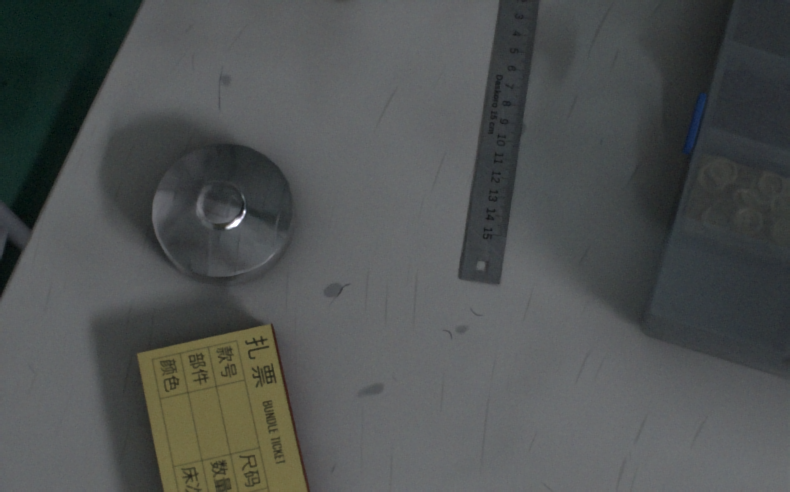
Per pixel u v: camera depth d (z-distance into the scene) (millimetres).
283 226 717
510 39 764
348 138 748
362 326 719
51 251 730
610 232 734
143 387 709
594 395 709
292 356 714
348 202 738
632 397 709
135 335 717
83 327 718
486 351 715
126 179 741
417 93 756
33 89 1582
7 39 1601
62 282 725
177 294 723
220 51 763
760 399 708
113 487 694
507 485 696
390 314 721
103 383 710
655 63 762
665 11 771
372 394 709
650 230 734
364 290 724
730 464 699
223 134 749
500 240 731
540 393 709
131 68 760
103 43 1599
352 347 716
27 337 716
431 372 712
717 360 714
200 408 692
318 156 745
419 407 707
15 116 1573
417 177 742
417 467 698
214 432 688
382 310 721
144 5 771
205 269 710
